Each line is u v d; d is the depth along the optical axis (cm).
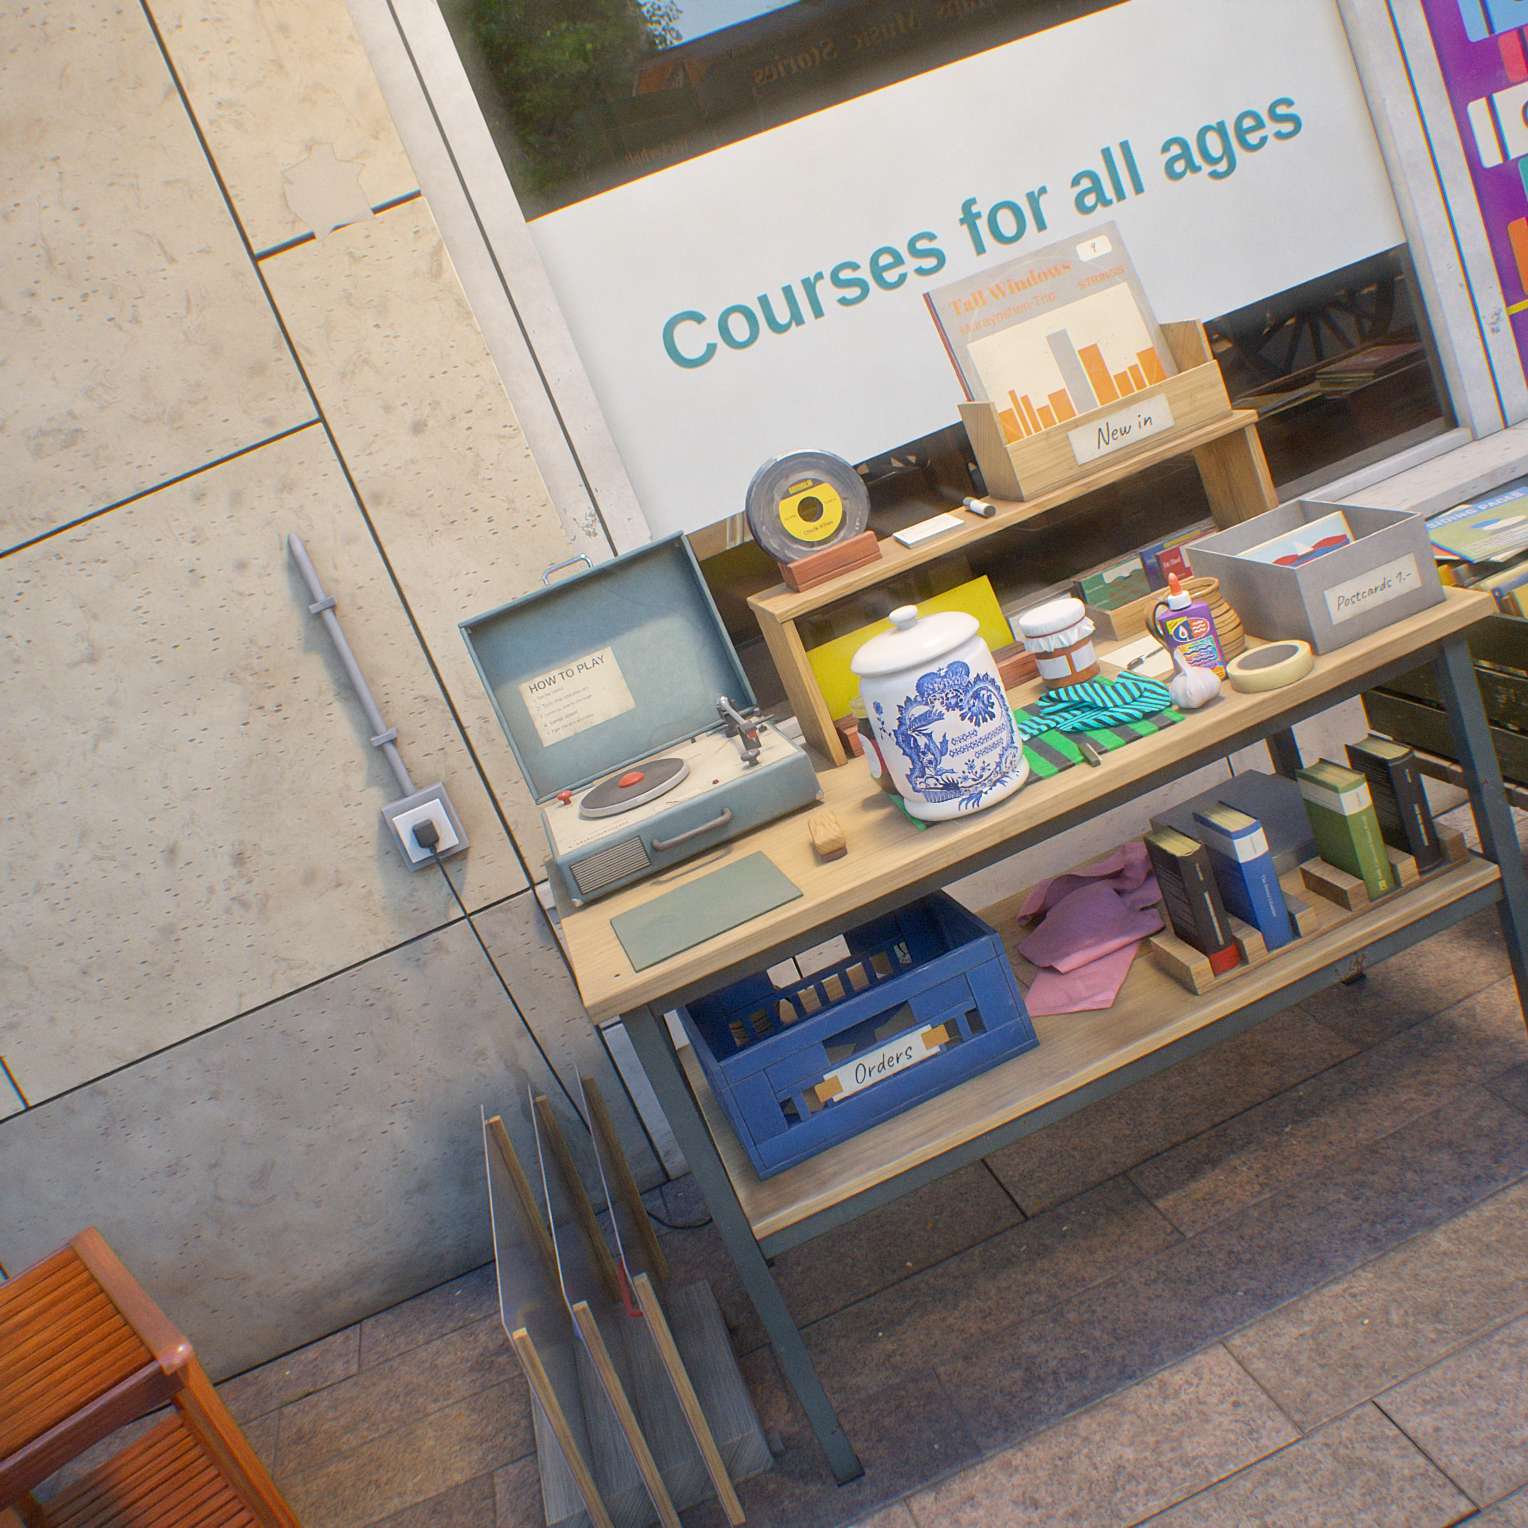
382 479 256.8
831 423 295.8
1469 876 203.2
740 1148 209.7
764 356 290.7
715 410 290.8
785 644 222.7
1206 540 220.1
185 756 258.7
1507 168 314.9
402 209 249.1
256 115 241.4
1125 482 415.8
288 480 253.6
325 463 254.4
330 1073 274.5
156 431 247.7
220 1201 274.8
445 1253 285.7
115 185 238.9
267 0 238.3
